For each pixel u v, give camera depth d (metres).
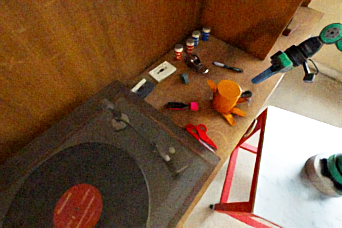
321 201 0.539
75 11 0.356
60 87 0.432
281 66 0.411
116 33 0.469
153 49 0.643
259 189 0.556
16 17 0.290
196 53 0.734
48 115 0.452
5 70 0.321
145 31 0.553
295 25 0.788
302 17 0.887
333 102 1.498
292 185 0.563
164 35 0.646
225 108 0.535
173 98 0.608
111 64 0.521
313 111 1.448
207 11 0.733
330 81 1.627
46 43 0.349
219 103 0.529
